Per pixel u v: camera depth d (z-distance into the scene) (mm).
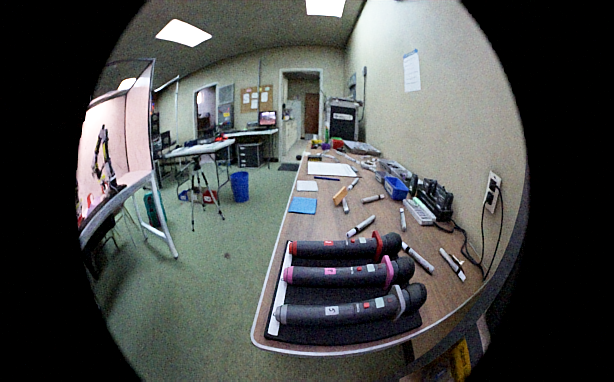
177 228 1514
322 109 3469
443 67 368
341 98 1733
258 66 3141
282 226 470
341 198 591
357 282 257
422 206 520
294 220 499
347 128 1861
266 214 1955
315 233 446
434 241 373
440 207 462
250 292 1018
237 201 2176
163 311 609
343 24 1788
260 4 1218
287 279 271
